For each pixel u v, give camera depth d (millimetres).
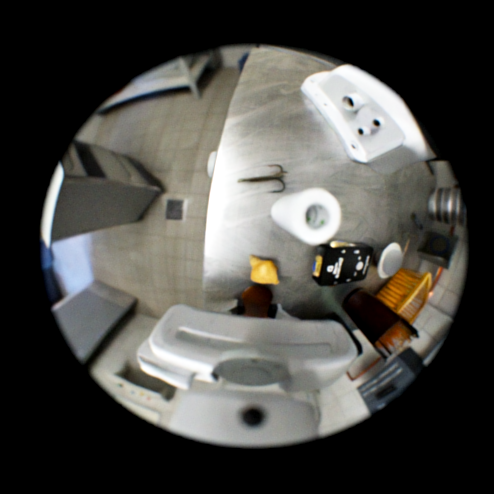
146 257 1149
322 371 69
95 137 644
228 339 107
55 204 177
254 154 146
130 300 1183
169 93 663
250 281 195
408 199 174
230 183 155
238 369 79
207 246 176
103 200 458
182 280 1244
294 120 133
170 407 465
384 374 191
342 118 121
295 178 158
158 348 77
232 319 133
